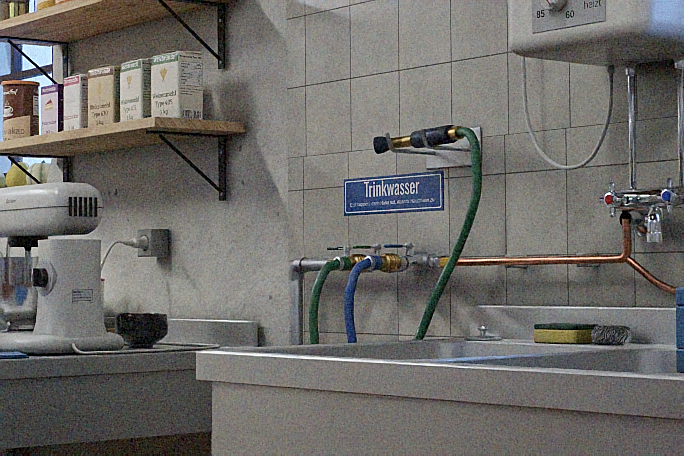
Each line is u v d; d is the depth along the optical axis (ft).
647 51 7.865
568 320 8.761
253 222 11.252
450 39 9.614
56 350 10.336
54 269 10.440
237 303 11.387
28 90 13.138
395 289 9.988
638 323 8.366
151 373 10.626
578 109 8.784
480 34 9.408
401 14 9.975
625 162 8.511
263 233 11.153
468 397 6.524
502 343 8.776
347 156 10.384
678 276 8.219
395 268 9.314
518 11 7.957
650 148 8.376
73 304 10.458
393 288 10.004
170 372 10.724
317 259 10.325
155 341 11.440
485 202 9.357
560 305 8.872
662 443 5.746
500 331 9.179
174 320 11.905
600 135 8.654
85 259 10.529
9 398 9.944
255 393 7.740
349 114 10.373
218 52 11.539
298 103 10.810
